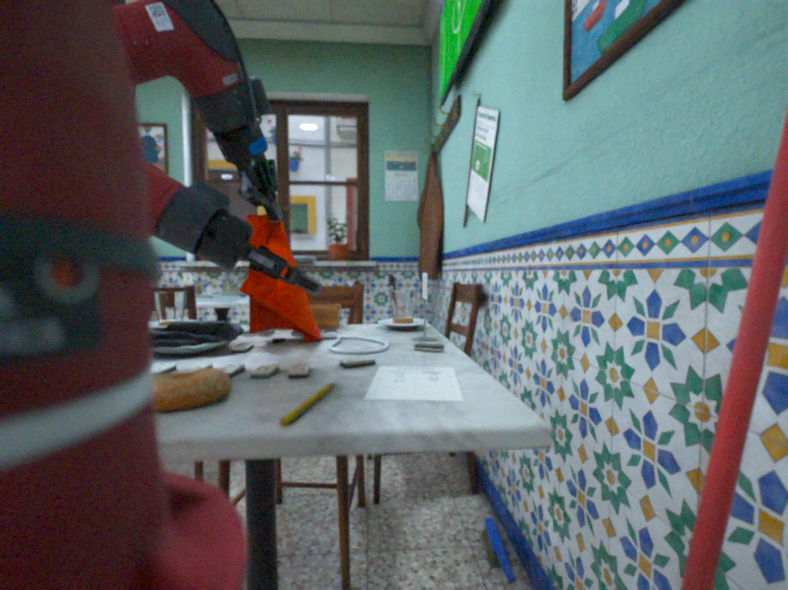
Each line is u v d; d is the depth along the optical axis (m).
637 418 0.684
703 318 0.548
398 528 1.355
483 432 0.343
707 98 0.539
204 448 0.326
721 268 0.521
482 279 1.613
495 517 1.415
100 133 0.145
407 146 2.886
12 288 0.111
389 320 0.985
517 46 1.222
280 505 1.489
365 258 3.028
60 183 0.126
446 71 1.967
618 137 0.731
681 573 0.589
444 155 2.401
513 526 1.254
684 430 0.582
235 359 0.614
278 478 1.479
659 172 0.629
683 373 0.583
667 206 0.599
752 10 0.475
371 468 1.770
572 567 0.907
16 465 0.112
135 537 0.145
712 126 0.531
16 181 0.114
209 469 1.763
